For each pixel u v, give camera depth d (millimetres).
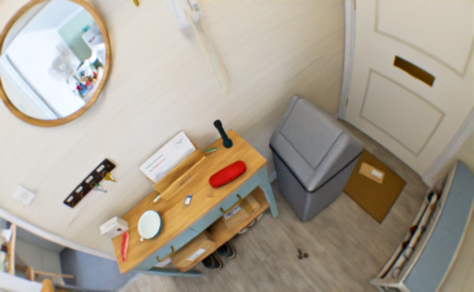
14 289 519
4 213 387
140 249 679
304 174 776
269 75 855
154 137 705
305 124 765
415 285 426
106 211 754
